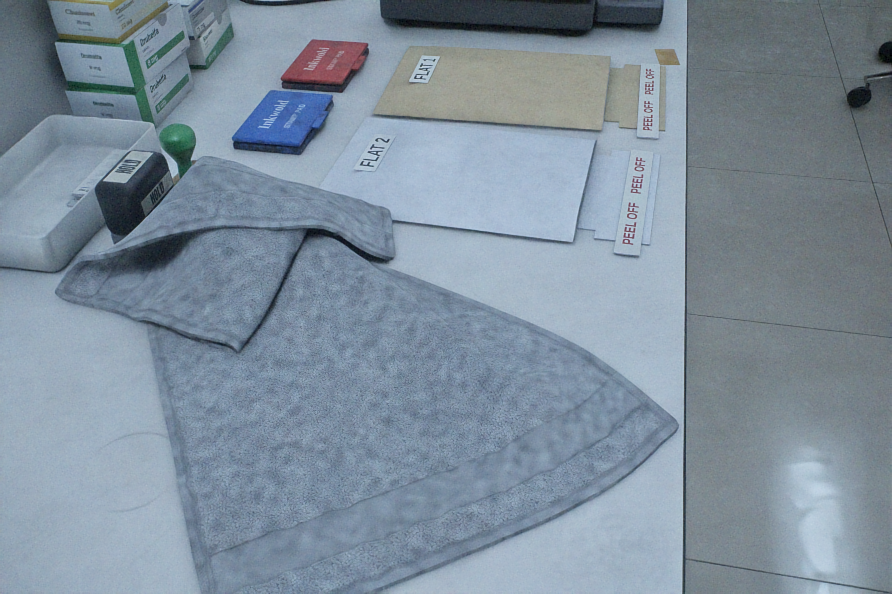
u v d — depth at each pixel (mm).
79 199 802
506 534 510
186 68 969
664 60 1014
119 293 696
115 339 660
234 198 677
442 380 604
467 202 765
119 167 699
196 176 683
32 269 726
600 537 513
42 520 533
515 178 793
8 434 588
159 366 629
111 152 858
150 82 897
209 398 603
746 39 2830
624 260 720
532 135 853
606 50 1040
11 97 830
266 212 680
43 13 861
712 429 1544
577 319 664
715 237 1990
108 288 701
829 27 2887
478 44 1064
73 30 851
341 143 883
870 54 2718
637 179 810
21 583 499
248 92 979
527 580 492
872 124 2375
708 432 1539
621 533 514
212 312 647
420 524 517
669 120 902
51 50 879
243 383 613
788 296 1821
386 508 527
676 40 1057
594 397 594
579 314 668
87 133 870
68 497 546
